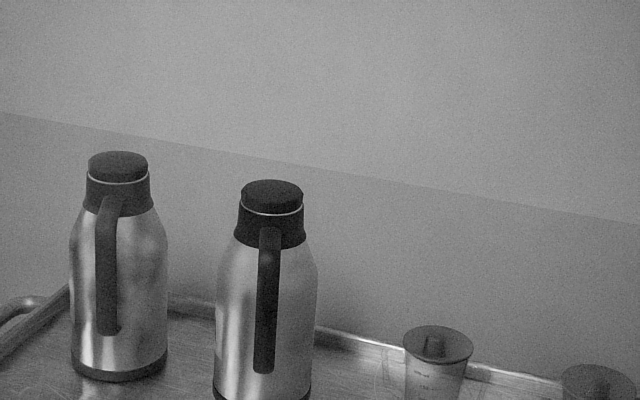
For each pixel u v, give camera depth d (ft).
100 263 3.592
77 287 3.839
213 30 4.187
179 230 4.576
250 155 4.340
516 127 3.962
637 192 3.914
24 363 4.010
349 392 3.978
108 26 4.320
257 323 3.476
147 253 3.788
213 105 4.308
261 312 3.456
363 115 4.128
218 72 4.247
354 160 4.209
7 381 3.893
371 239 4.314
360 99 4.107
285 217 3.555
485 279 4.227
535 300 4.195
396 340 4.452
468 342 3.726
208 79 4.272
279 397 3.760
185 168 4.455
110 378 3.926
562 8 3.754
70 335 4.217
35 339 4.172
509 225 4.112
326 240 4.378
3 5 4.431
